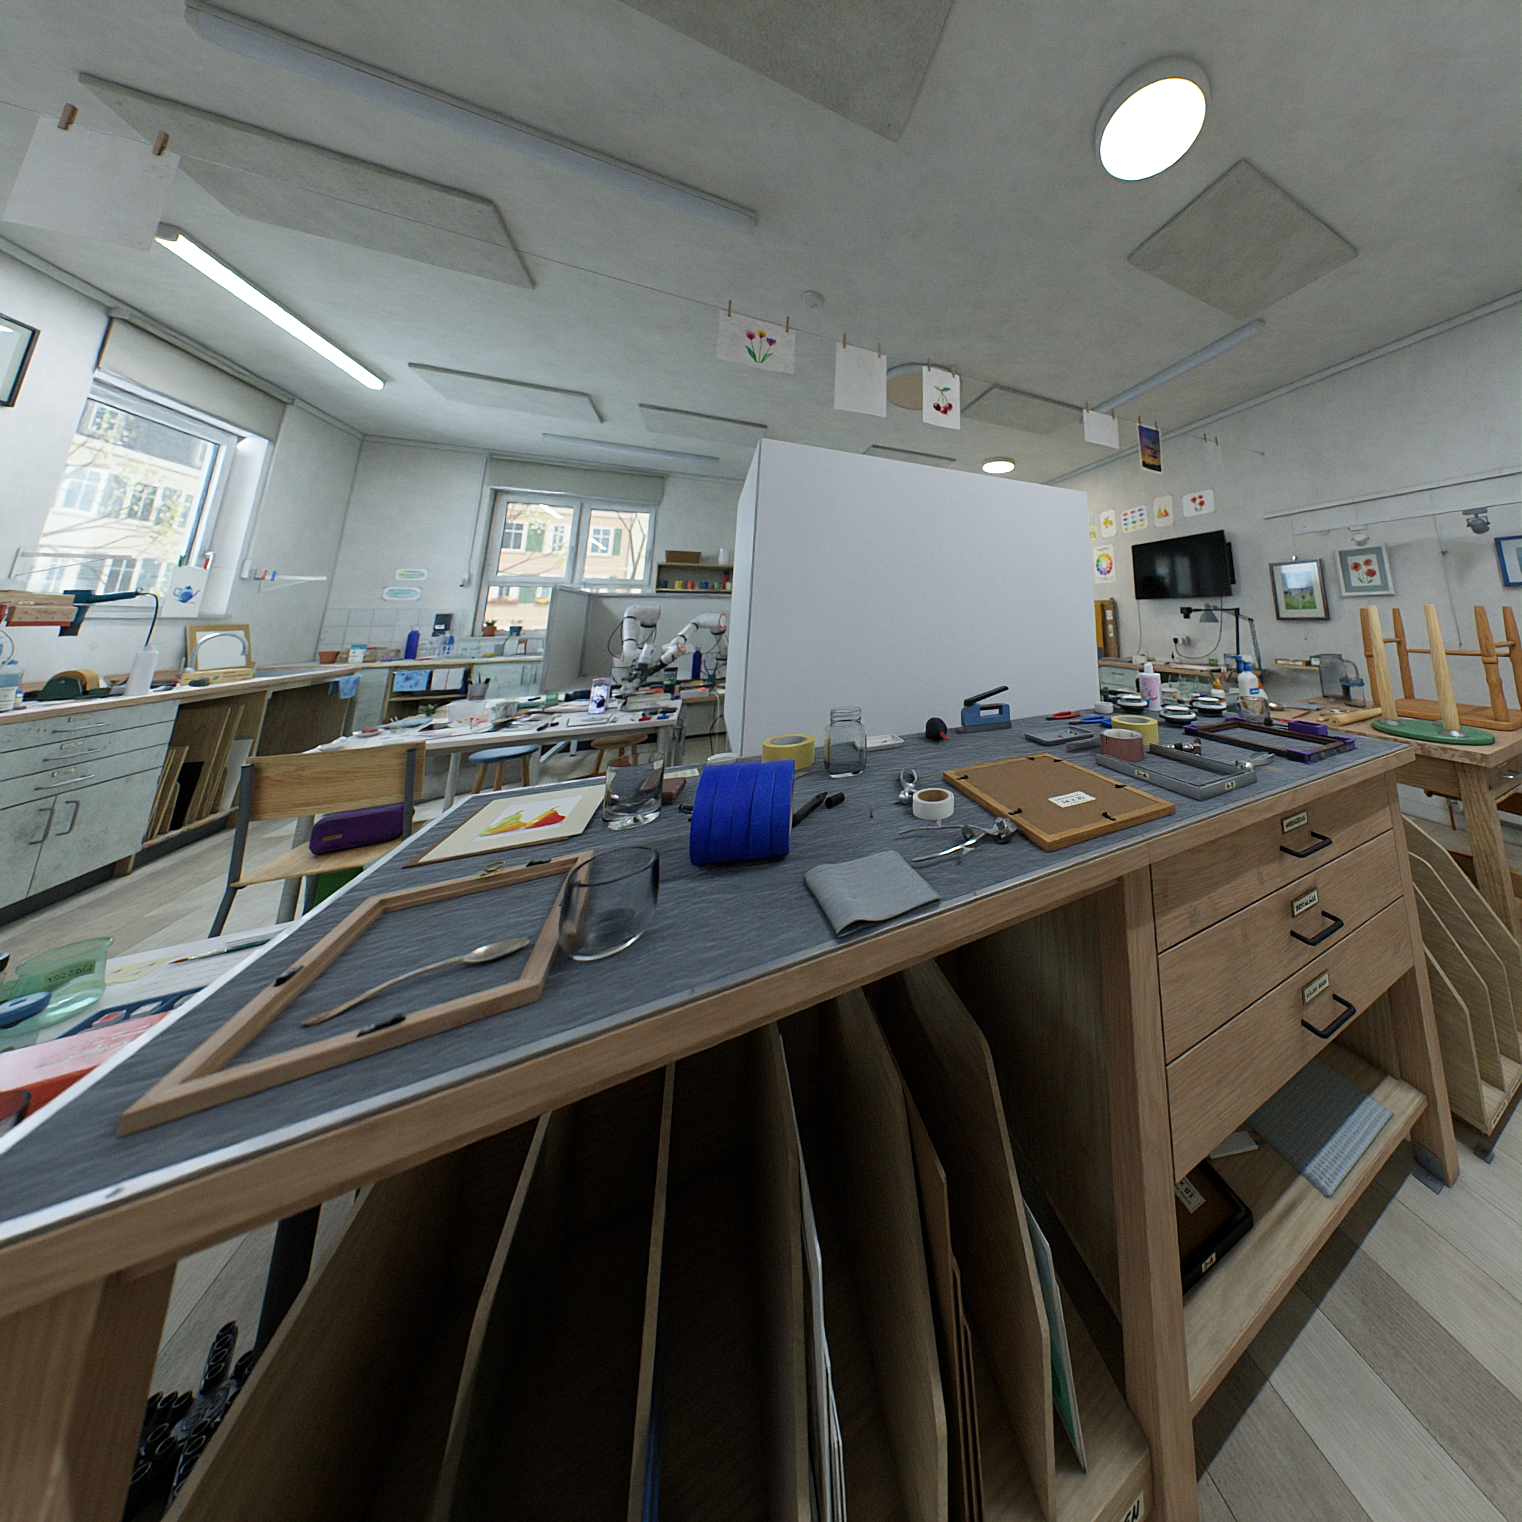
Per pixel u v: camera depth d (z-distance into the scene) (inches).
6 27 53.18
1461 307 104.61
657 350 118.19
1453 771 57.70
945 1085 31.56
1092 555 206.26
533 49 55.71
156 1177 10.72
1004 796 31.49
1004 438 178.89
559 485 193.55
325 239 82.99
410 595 168.25
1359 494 122.22
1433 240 85.68
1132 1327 24.43
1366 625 79.15
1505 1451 26.31
